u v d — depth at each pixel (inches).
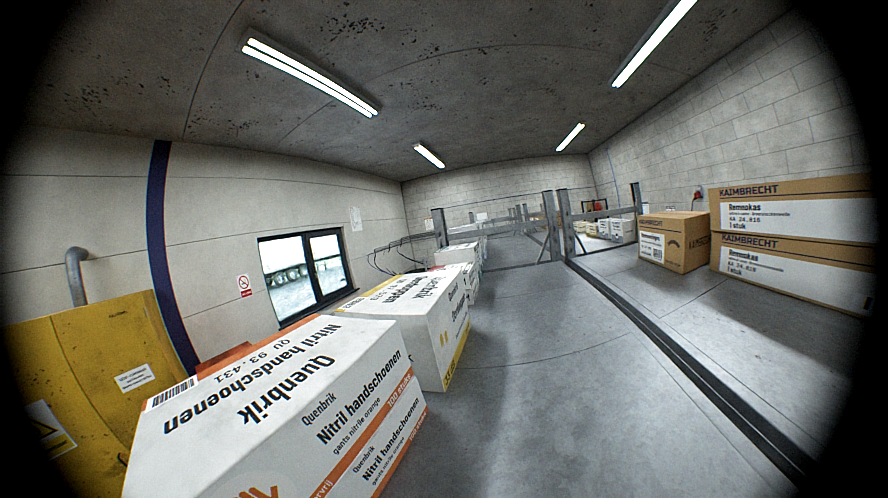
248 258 54.66
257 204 60.73
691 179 30.50
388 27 25.28
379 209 164.05
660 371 3.30
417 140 108.79
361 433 3.47
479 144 129.52
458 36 31.57
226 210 44.68
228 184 44.68
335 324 7.13
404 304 9.87
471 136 113.40
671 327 4.95
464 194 192.88
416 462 4.10
